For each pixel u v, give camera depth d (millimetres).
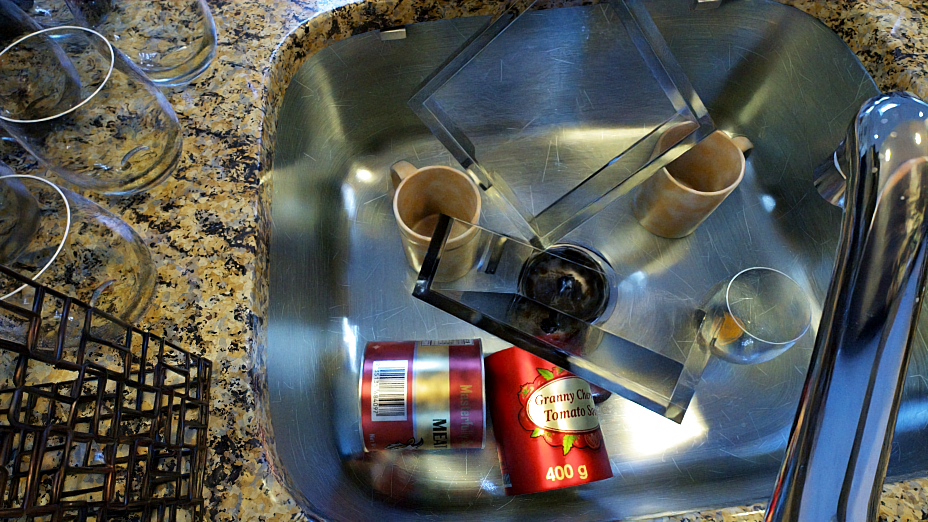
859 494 175
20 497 264
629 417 468
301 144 461
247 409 282
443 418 386
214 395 285
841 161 175
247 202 338
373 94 510
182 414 256
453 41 475
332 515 308
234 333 300
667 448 455
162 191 342
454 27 461
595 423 391
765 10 469
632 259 539
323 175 520
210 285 313
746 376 483
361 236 547
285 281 386
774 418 466
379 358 402
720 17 482
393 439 393
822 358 175
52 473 269
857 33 420
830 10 432
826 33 449
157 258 321
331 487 363
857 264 165
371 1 419
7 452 155
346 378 476
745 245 540
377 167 578
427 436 392
